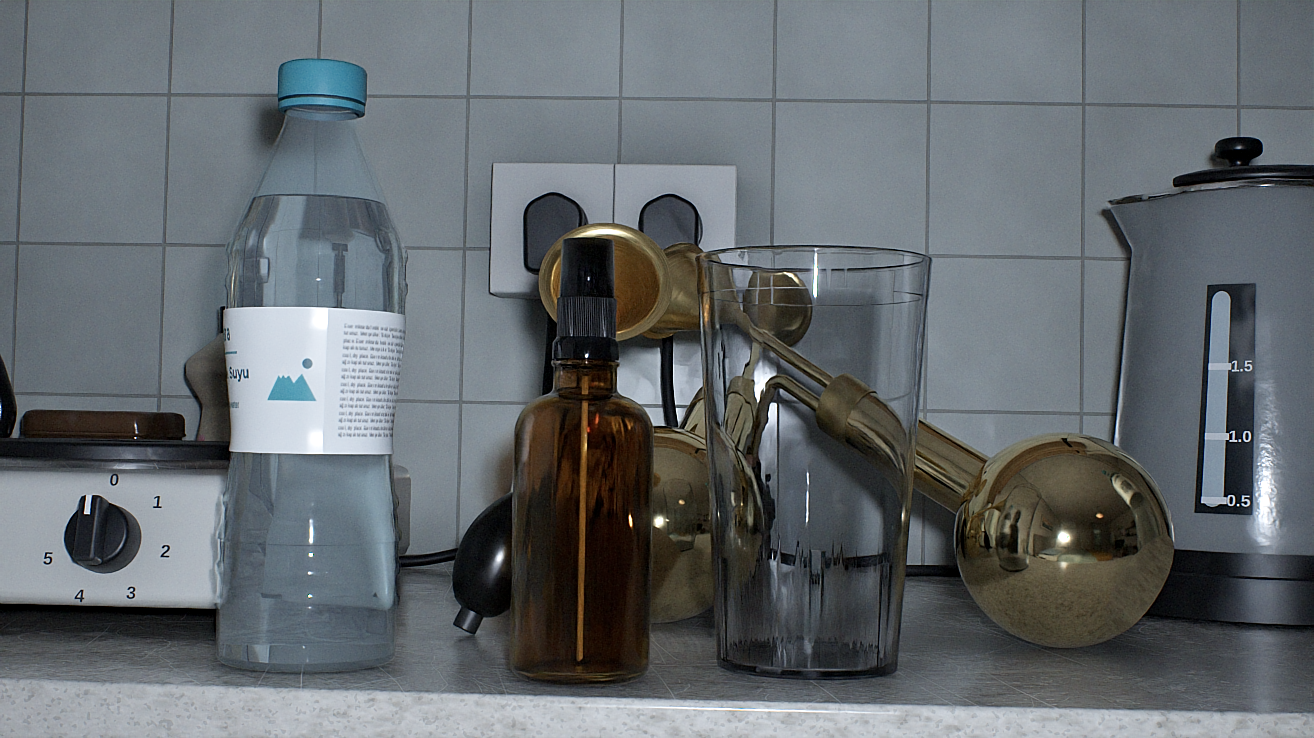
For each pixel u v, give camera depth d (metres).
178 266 1.057
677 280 0.790
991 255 1.035
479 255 1.049
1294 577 0.742
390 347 0.569
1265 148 1.030
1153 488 0.634
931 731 0.507
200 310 1.055
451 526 1.043
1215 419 0.765
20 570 0.626
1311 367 0.753
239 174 1.058
